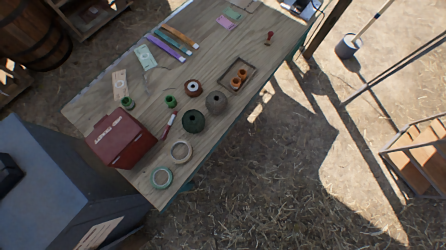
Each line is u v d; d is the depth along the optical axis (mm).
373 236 1307
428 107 1687
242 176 1442
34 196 496
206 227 1315
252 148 1518
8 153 534
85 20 1802
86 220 576
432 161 1248
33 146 543
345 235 1309
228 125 739
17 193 497
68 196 499
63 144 707
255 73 822
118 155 535
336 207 1374
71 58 1781
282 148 1522
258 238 1297
